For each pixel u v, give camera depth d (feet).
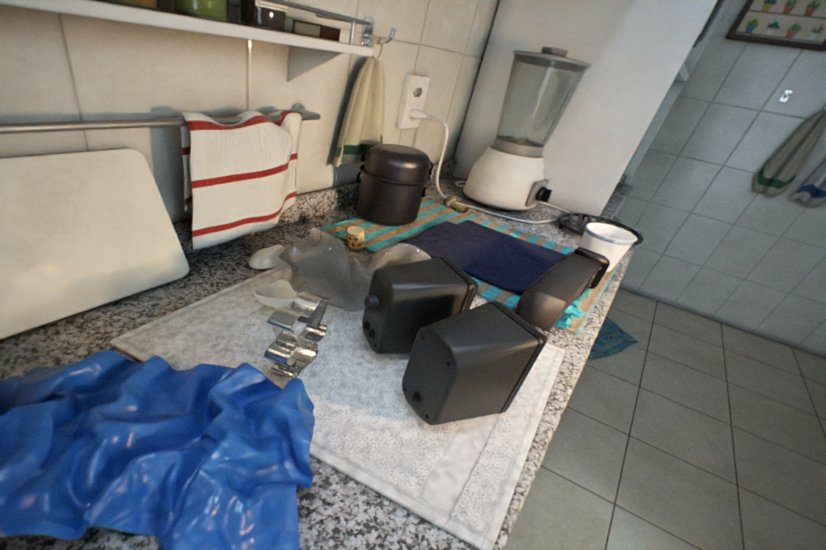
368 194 2.417
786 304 7.260
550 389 1.462
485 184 3.160
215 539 0.839
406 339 1.405
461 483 1.081
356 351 1.475
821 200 6.384
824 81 5.934
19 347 1.265
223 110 1.783
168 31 1.466
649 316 7.630
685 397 5.714
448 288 1.324
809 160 6.353
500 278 2.141
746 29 6.056
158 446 1.009
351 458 1.094
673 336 7.127
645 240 7.939
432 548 0.941
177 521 0.835
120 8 1.037
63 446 0.946
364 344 1.517
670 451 4.797
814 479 4.769
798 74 6.031
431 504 1.017
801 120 6.214
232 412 1.044
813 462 5.006
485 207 3.251
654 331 7.175
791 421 5.621
